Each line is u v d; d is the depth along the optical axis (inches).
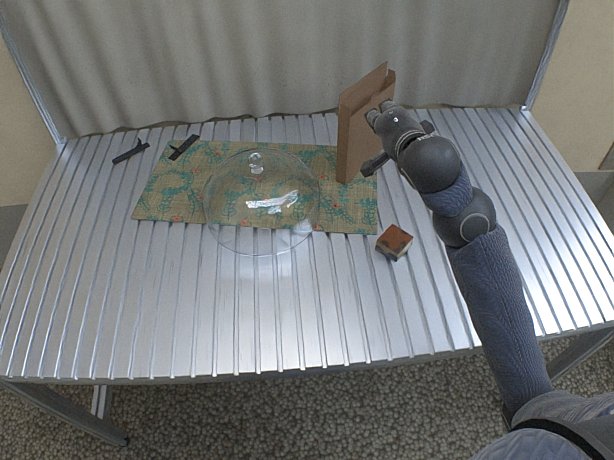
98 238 35.30
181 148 42.86
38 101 39.57
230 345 28.93
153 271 33.03
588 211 37.06
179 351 28.56
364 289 31.88
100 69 39.78
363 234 35.98
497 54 42.88
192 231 35.74
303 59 41.47
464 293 22.56
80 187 39.88
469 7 38.18
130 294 31.59
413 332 29.45
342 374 58.74
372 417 54.55
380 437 52.70
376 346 28.82
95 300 31.16
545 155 42.34
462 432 52.58
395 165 41.55
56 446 50.16
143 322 30.01
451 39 41.38
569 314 30.24
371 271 33.50
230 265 33.41
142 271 33.02
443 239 21.63
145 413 54.49
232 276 32.73
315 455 51.29
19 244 34.86
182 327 29.80
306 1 36.77
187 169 40.88
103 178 40.43
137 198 38.45
